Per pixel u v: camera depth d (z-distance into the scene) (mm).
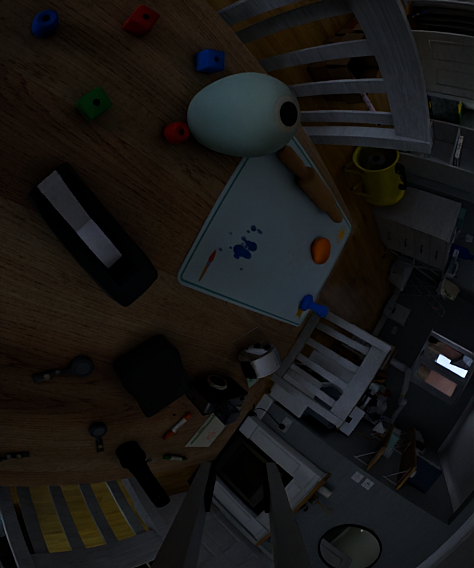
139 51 200
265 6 269
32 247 225
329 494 1779
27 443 287
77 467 373
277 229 473
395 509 1531
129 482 584
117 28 170
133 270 267
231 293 462
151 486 374
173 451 558
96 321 313
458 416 3399
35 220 217
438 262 2493
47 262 243
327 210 500
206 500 104
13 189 187
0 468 256
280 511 88
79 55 164
